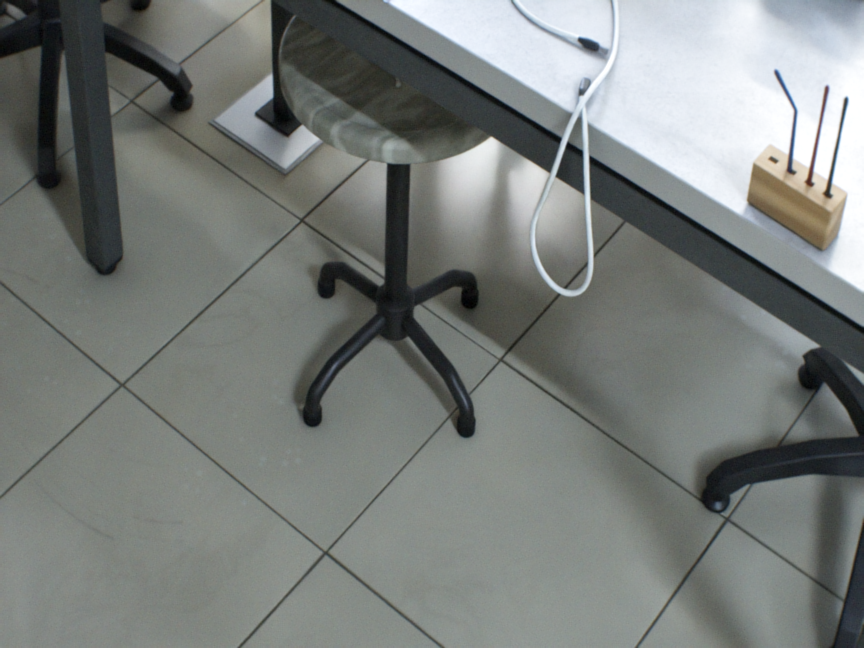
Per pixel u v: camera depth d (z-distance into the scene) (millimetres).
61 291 2788
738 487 2507
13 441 2569
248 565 2437
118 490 2516
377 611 2394
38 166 2934
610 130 1868
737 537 2508
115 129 3070
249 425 2614
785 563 2479
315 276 2838
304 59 2349
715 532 2514
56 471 2534
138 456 2562
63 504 2493
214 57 3223
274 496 2524
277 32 2993
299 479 2548
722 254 1832
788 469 2476
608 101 1902
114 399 2636
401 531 2491
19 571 2407
